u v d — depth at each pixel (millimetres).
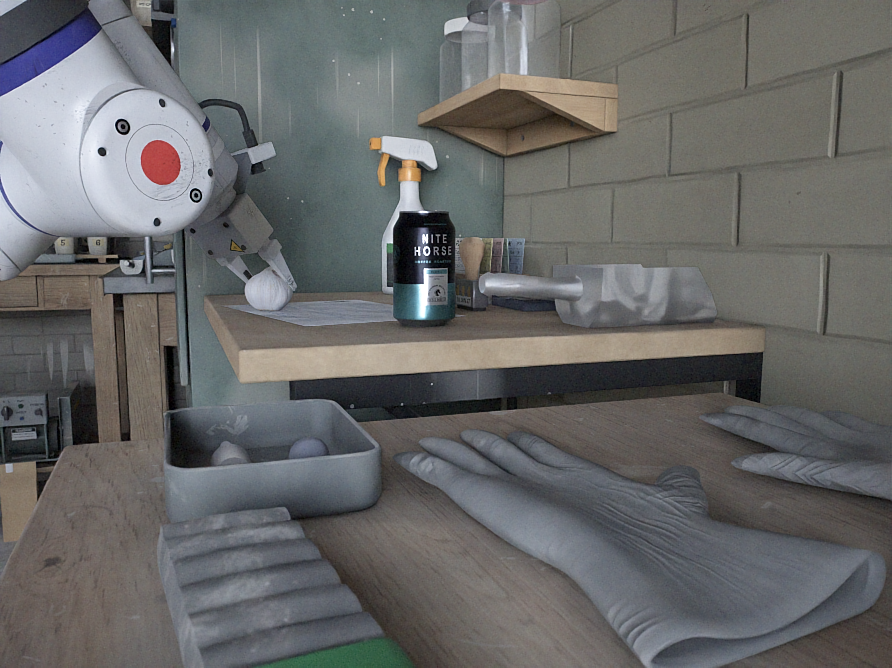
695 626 222
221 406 449
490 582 284
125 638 242
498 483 338
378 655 188
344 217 1147
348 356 564
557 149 1065
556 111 903
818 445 420
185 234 1070
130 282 1590
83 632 245
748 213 719
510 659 232
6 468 2426
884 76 575
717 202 759
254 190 1095
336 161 1132
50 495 377
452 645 240
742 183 725
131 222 496
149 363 1656
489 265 1084
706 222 776
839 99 615
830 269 632
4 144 493
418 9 1147
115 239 3032
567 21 1023
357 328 670
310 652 192
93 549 312
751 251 718
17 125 467
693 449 468
